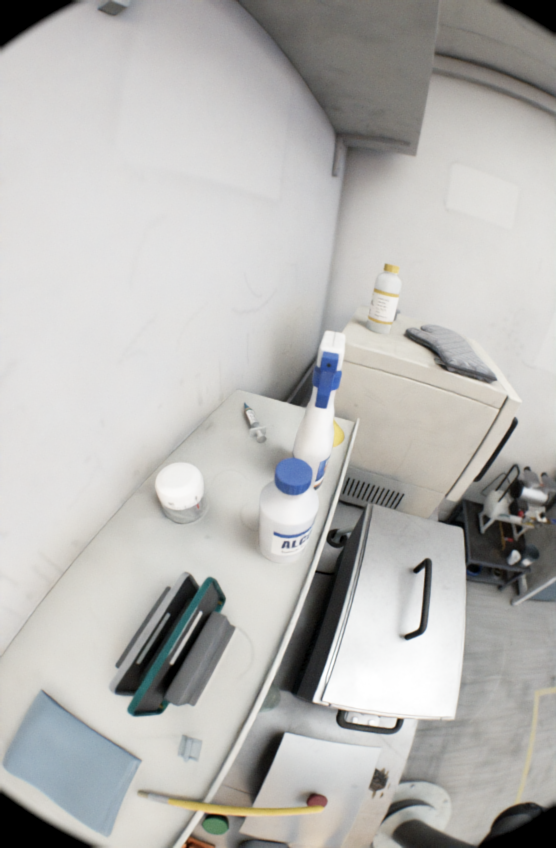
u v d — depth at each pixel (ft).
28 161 0.271
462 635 0.887
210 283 1.281
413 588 1.105
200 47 0.369
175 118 0.573
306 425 1.108
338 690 0.727
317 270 3.080
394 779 0.612
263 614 0.814
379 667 0.802
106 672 0.526
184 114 0.590
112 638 0.632
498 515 3.825
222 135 0.826
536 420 3.635
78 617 0.649
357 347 1.672
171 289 1.036
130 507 1.091
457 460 1.833
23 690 0.329
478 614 3.712
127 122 0.438
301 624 1.617
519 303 2.886
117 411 0.963
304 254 2.463
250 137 0.993
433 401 1.672
